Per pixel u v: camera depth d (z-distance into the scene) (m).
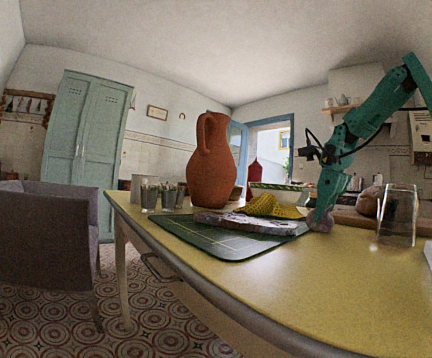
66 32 1.176
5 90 0.955
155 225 0.262
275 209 0.418
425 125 1.050
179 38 1.676
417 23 0.477
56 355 0.292
